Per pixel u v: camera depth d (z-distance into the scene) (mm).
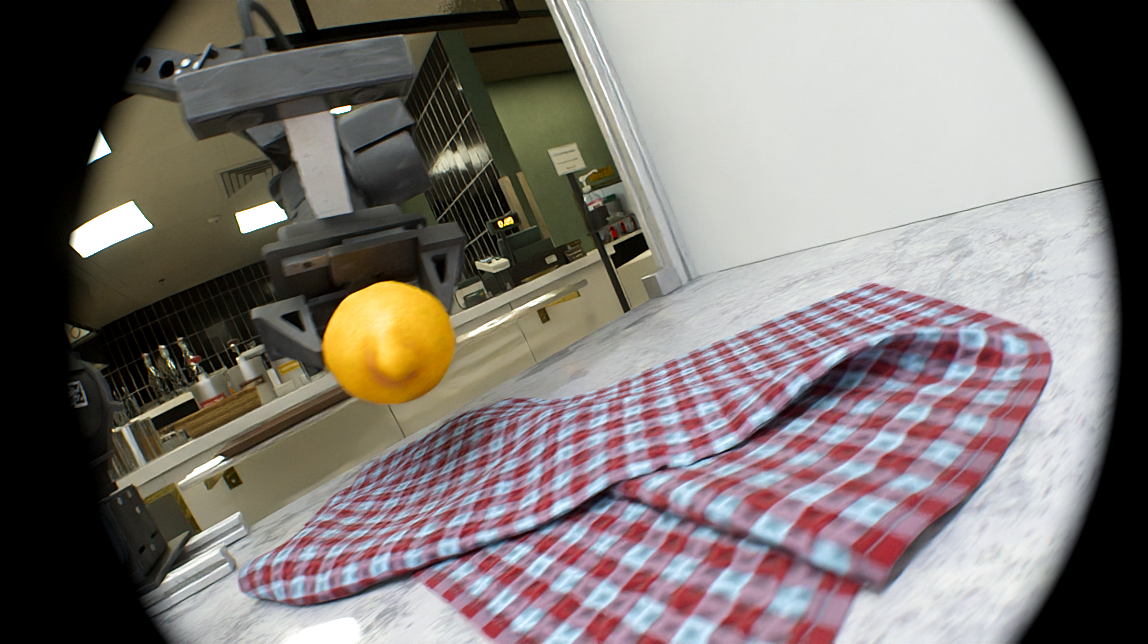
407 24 1688
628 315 653
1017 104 334
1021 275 228
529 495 221
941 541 110
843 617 103
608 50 663
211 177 2775
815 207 528
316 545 239
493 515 216
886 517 113
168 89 293
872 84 424
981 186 387
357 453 1477
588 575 159
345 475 459
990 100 351
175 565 354
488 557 197
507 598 165
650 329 506
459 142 2824
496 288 2309
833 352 184
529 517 202
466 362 1718
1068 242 233
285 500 1341
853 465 145
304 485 1377
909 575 106
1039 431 125
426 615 177
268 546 337
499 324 1474
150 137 2007
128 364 4246
